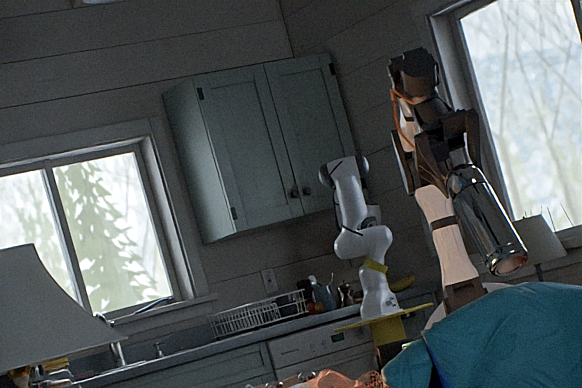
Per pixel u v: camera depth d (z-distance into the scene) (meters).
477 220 2.613
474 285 2.908
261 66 7.395
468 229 2.634
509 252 2.567
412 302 7.291
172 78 7.524
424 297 7.329
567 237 6.730
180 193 7.435
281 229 7.713
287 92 7.458
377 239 6.803
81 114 7.252
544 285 2.142
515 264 2.600
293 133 7.433
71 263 7.202
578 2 6.333
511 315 2.102
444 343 2.048
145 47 7.472
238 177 7.255
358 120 7.578
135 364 7.071
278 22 7.875
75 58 7.277
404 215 7.450
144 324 7.244
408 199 7.398
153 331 7.279
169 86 7.508
